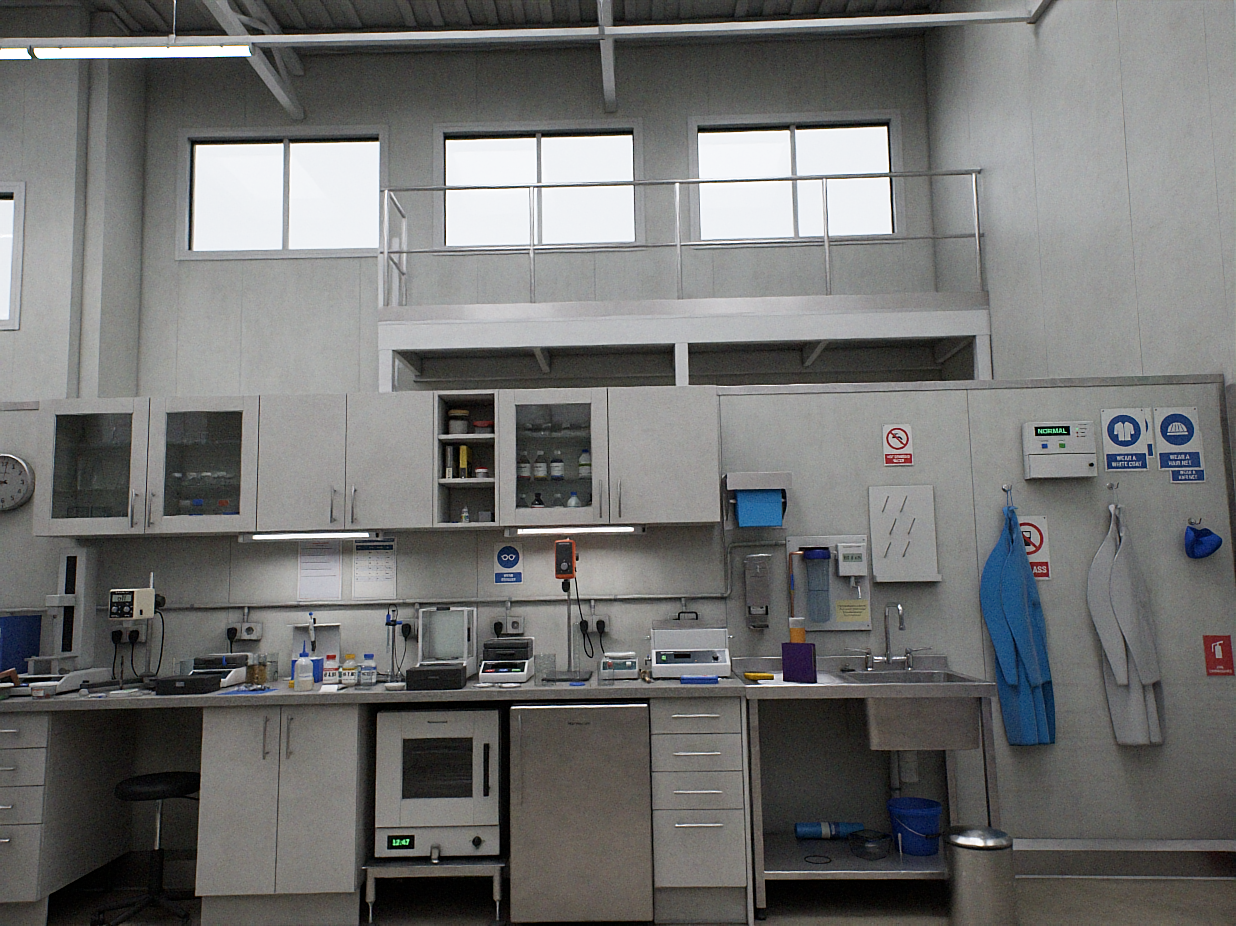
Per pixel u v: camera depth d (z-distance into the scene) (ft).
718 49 30.314
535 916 12.301
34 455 15.580
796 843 13.991
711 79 30.207
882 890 13.752
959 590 14.970
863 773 14.689
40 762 12.810
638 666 14.955
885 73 30.084
